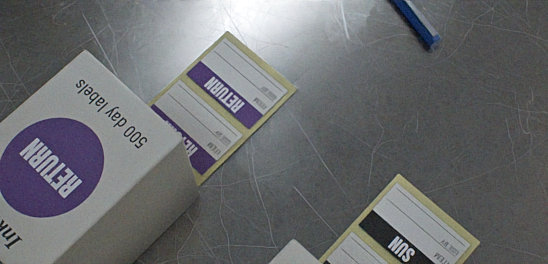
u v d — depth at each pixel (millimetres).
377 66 448
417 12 451
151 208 370
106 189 332
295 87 442
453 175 423
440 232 409
